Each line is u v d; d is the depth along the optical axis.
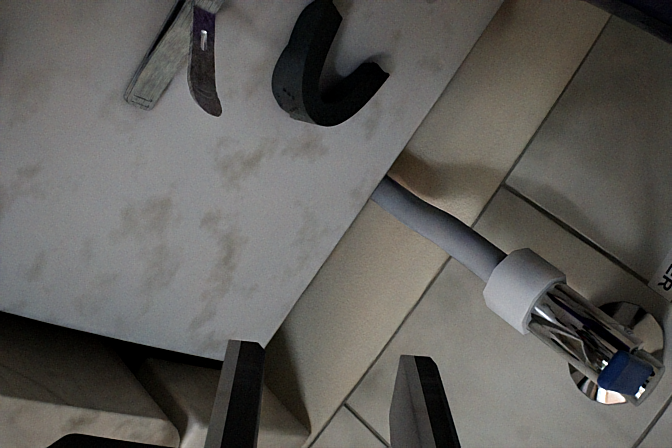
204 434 0.389
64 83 0.271
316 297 0.491
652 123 0.388
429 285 0.442
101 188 0.308
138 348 0.571
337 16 0.326
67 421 0.320
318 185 0.391
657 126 0.385
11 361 0.318
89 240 0.317
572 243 0.397
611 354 0.306
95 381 0.354
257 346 0.181
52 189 0.292
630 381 0.276
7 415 0.295
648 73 0.396
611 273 0.380
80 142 0.290
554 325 0.326
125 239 0.330
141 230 0.333
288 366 0.488
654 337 0.350
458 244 0.373
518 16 0.463
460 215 0.449
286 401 0.482
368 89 0.359
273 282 0.409
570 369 0.373
